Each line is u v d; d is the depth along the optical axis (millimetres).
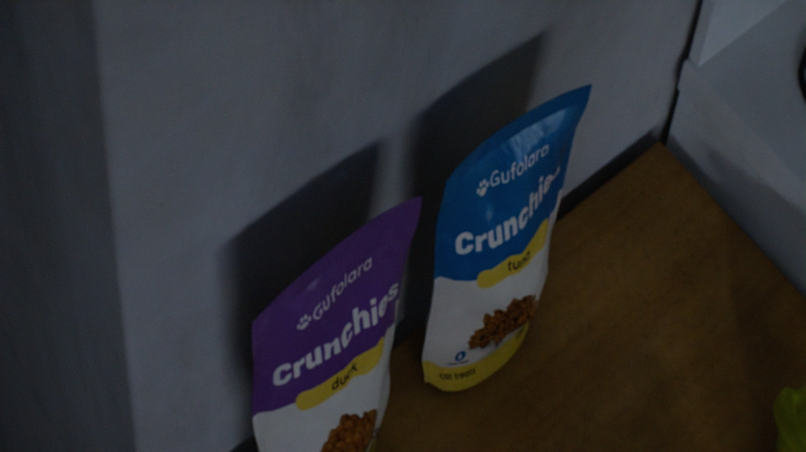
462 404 904
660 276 984
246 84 686
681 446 898
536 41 874
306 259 817
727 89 1019
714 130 1039
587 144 1012
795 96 1022
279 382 743
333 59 727
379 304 772
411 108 810
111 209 669
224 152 703
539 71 898
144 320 732
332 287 736
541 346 938
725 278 988
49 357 927
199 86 661
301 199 778
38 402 1025
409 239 777
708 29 1006
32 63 701
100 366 805
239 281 778
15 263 916
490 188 800
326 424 786
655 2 967
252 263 777
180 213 704
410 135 825
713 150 1048
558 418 904
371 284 763
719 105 1016
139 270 705
